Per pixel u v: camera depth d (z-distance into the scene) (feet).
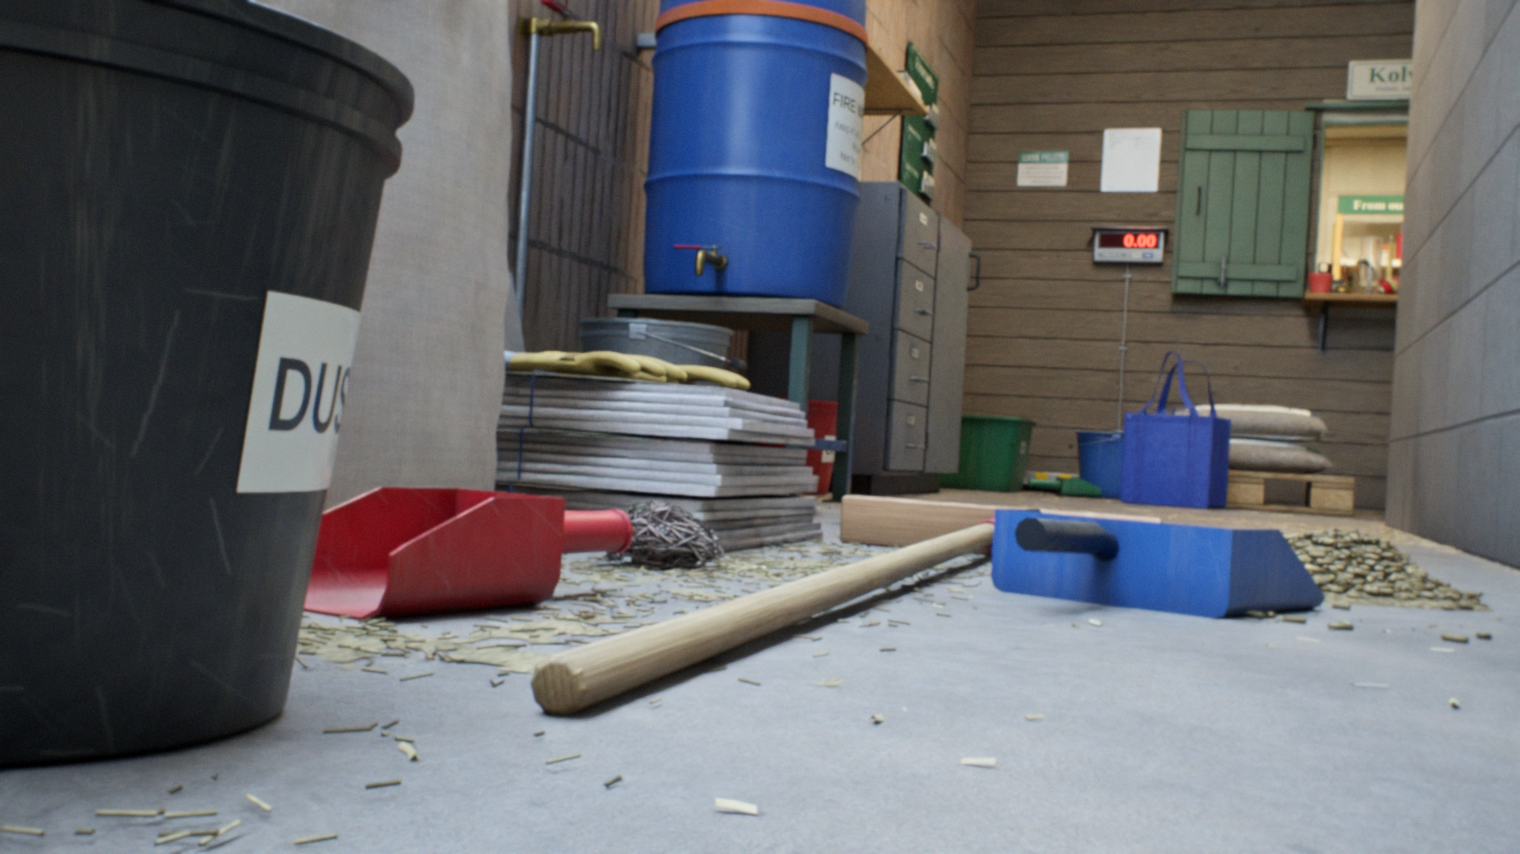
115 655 1.589
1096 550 4.072
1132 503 17.505
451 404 4.170
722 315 10.505
